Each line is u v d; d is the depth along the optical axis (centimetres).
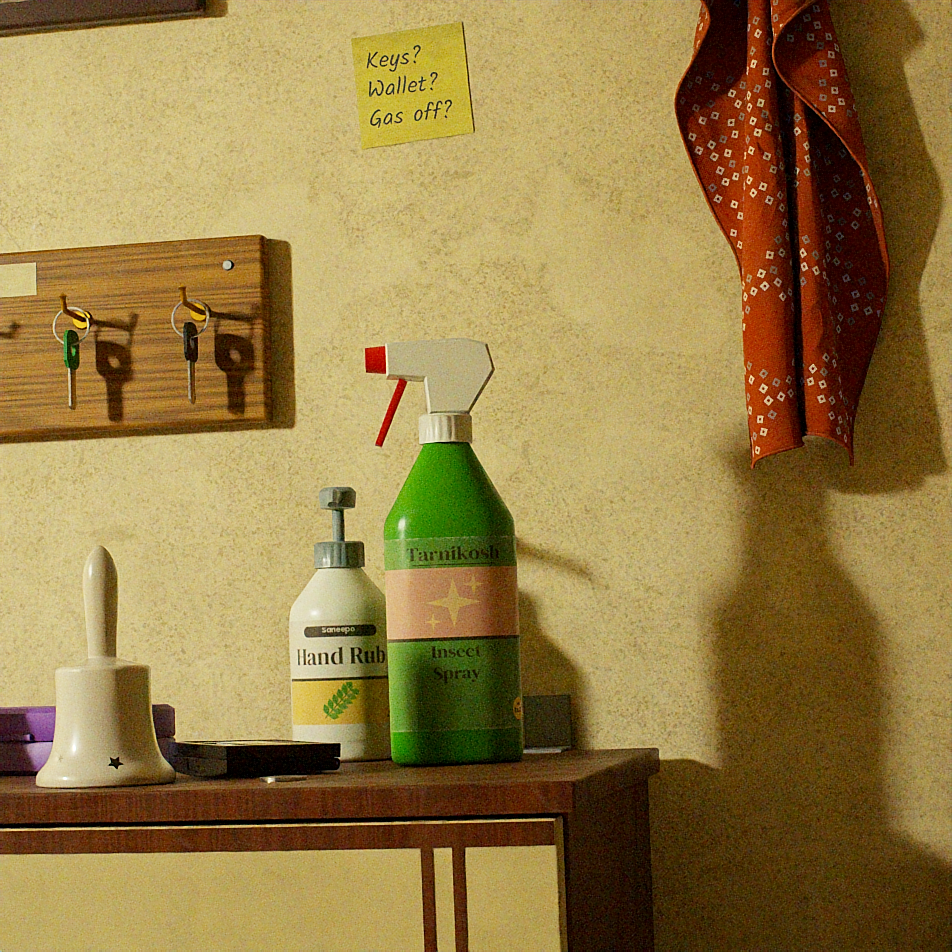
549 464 158.5
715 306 157.4
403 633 141.7
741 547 155.9
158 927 124.2
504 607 142.2
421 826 122.1
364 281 161.7
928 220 155.5
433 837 122.0
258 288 161.3
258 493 161.8
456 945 121.3
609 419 158.1
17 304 164.3
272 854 123.4
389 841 122.4
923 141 155.9
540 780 121.6
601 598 157.2
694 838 154.9
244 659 161.1
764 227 152.1
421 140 161.8
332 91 163.2
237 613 161.4
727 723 155.1
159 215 164.7
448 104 161.6
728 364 157.0
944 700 152.8
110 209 165.3
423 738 140.8
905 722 153.1
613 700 156.5
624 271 158.7
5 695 163.8
